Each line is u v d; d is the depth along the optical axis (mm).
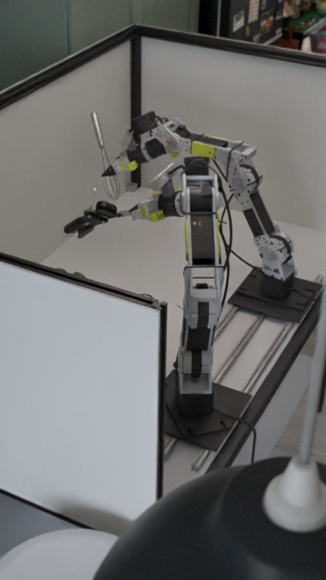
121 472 1677
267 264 2455
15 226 2522
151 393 1525
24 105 2399
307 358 3177
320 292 2594
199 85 2854
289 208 2925
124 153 2540
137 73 2910
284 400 2972
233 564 485
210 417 2047
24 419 1741
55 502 1835
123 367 1526
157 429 1571
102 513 1774
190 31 3394
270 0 3729
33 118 2458
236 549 480
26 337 1610
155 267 2694
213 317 1794
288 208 2927
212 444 1983
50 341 1584
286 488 483
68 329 1544
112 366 1538
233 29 3470
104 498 1745
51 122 2551
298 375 3091
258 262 2730
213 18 3446
